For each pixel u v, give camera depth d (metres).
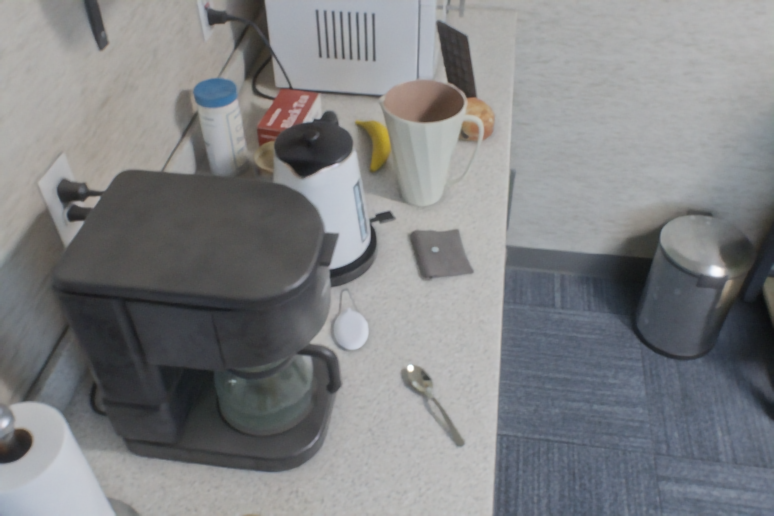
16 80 0.875
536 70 1.998
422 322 1.129
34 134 0.920
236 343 0.771
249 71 1.662
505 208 1.322
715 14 1.826
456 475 0.943
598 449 2.003
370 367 1.068
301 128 1.113
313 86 1.580
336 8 1.451
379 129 1.439
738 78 1.930
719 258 1.987
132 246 0.775
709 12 1.824
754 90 1.947
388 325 1.125
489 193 1.352
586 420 2.070
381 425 0.997
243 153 1.376
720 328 2.169
